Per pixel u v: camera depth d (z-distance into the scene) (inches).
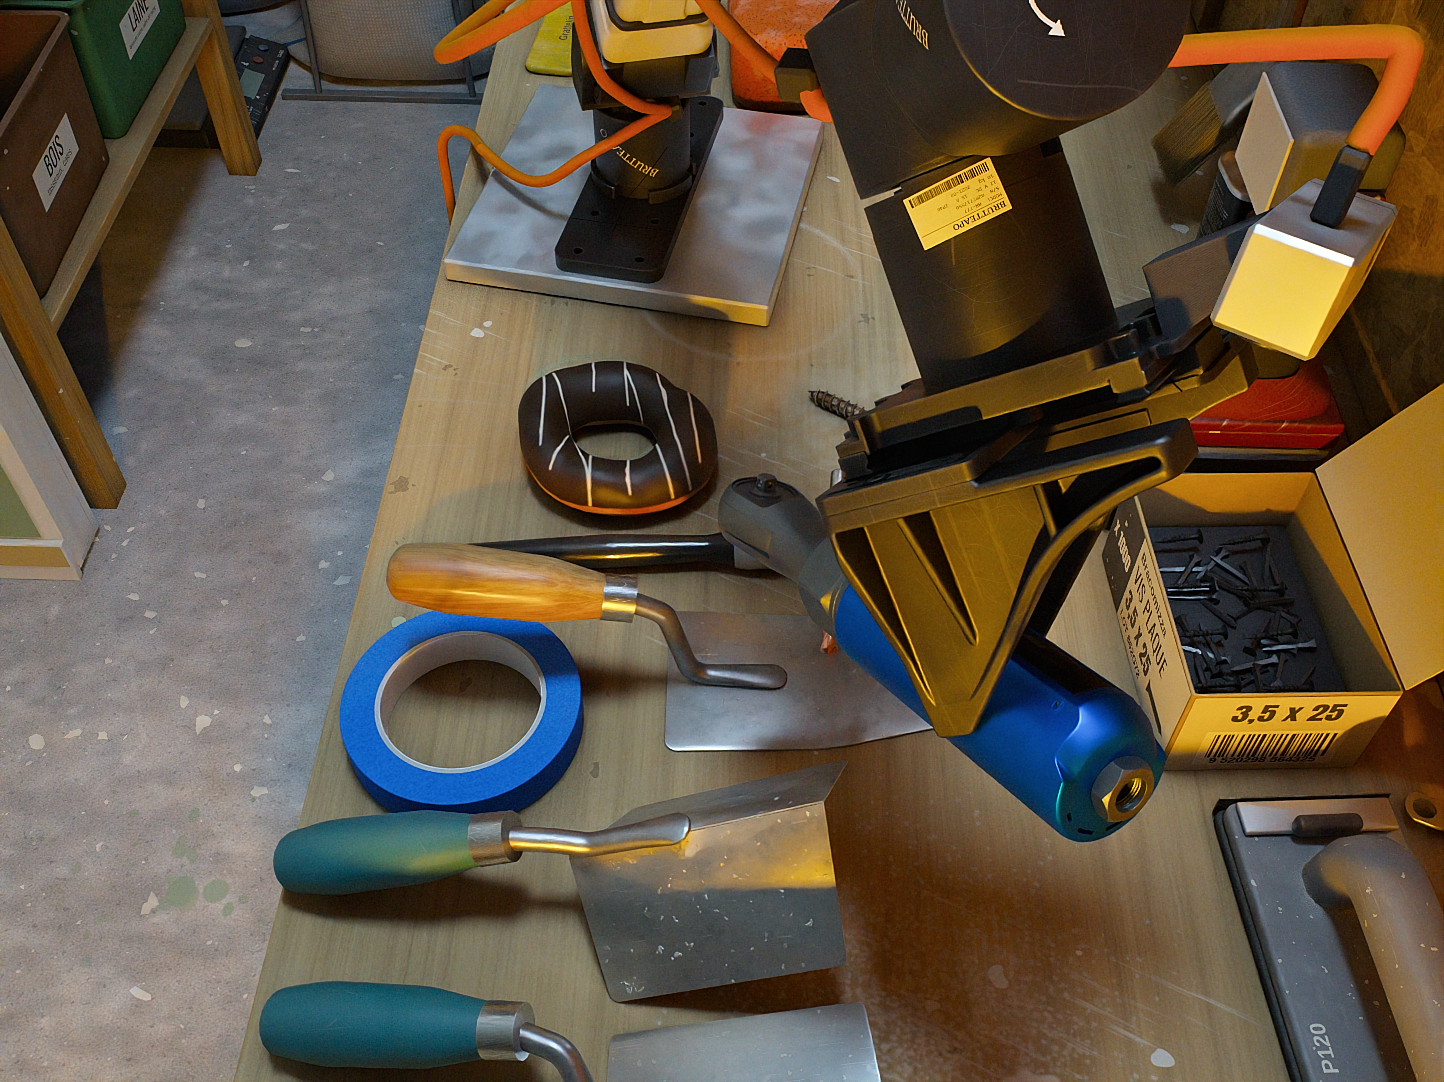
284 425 74.98
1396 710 26.97
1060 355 14.06
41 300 64.70
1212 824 25.32
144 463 73.06
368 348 79.04
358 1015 21.20
